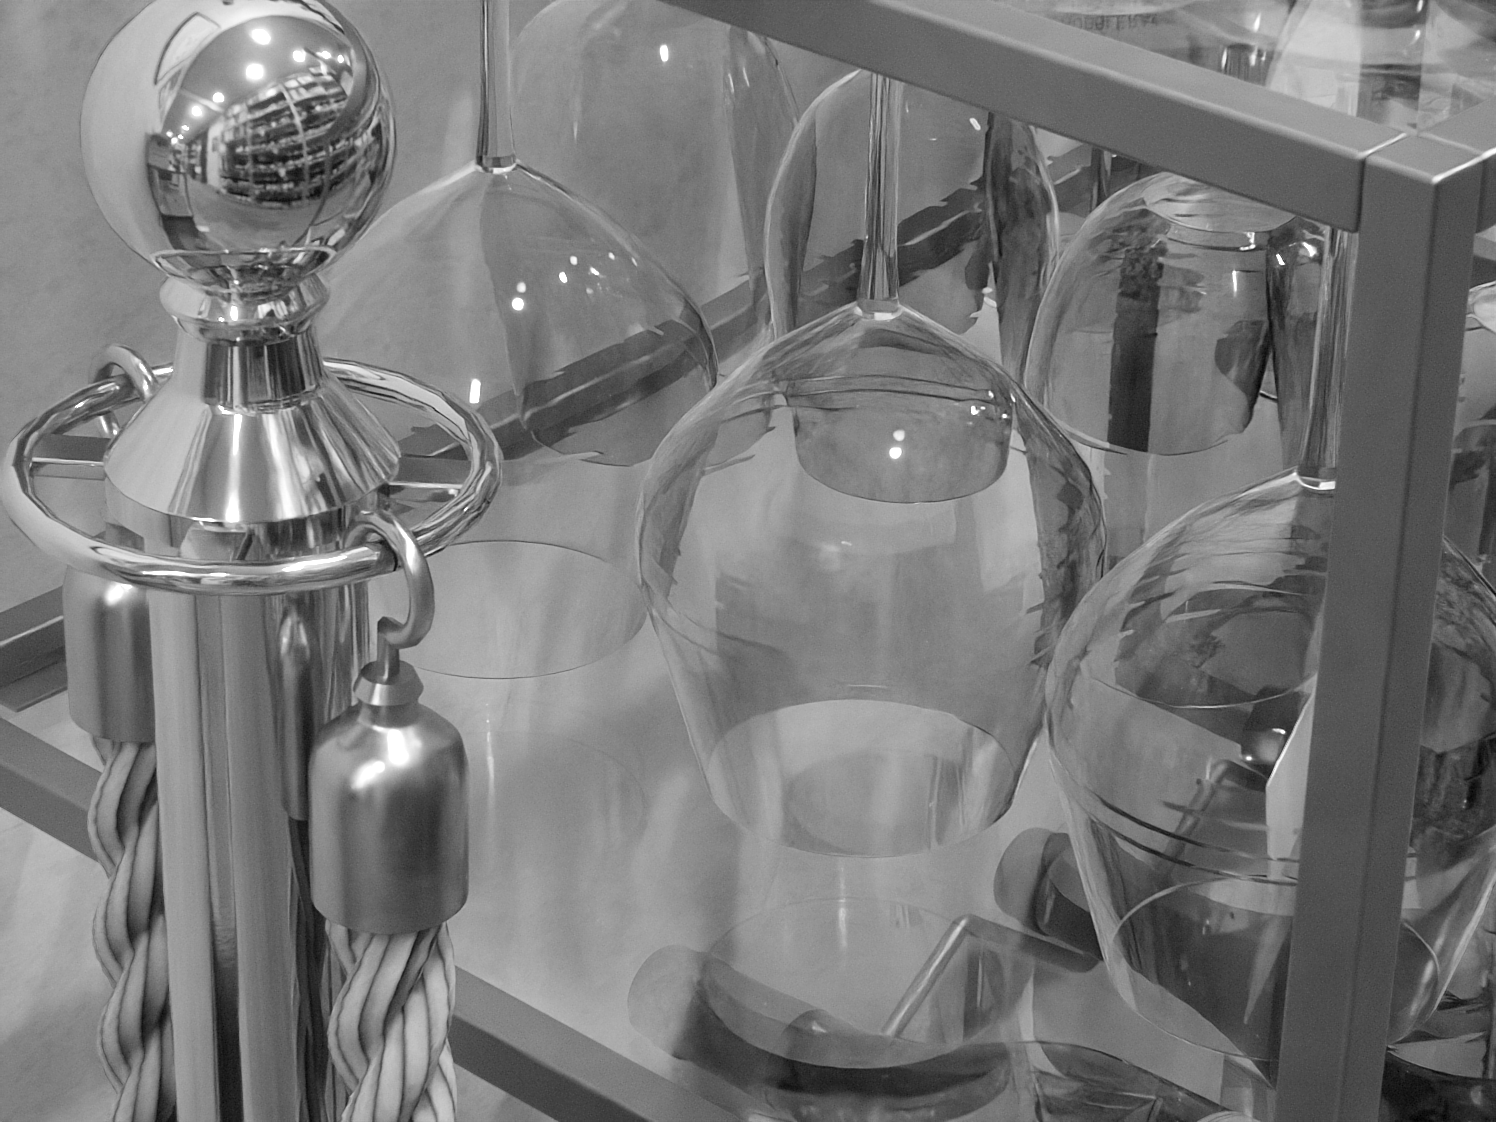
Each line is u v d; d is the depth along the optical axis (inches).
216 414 30.98
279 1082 33.48
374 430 31.73
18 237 48.90
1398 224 27.00
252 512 30.82
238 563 30.20
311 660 31.83
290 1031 33.27
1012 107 28.93
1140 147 28.27
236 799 32.24
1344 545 28.23
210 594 30.21
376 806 30.91
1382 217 27.07
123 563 30.27
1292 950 29.84
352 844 31.11
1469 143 27.24
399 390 33.03
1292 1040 30.14
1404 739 28.89
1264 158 27.57
